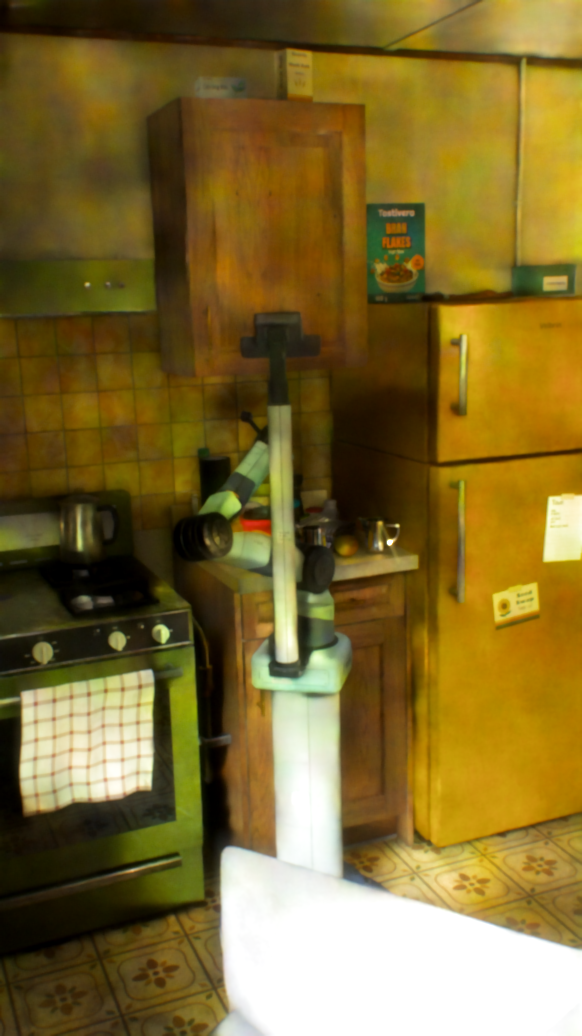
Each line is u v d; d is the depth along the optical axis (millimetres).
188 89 2977
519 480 2838
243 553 2234
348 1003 1490
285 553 2262
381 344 2947
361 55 3155
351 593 2834
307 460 3342
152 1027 2348
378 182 3254
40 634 2431
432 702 2900
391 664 2921
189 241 2724
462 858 2996
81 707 2416
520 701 2985
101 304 2518
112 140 2923
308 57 2870
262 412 3250
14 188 2848
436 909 1529
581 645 3032
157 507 3177
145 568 2939
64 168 2888
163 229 2916
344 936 1534
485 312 2695
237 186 2747
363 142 2858
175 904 2713
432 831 2990
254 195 2769
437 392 2692
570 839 3082
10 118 2811
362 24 2874
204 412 3178
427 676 2922
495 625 2899
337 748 2525
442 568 2797
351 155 2851
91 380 3026
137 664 2534
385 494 3024
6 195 2843
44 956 2616
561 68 3425
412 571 2922
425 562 2850
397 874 2924
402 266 3119
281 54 2842
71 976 2535
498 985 1409
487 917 2714
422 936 1491
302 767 2486
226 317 2806
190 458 3187
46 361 2967
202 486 2894
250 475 2319
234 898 1673
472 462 2798
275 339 2167
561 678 3026
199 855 2713
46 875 2548
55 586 2772
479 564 2840
